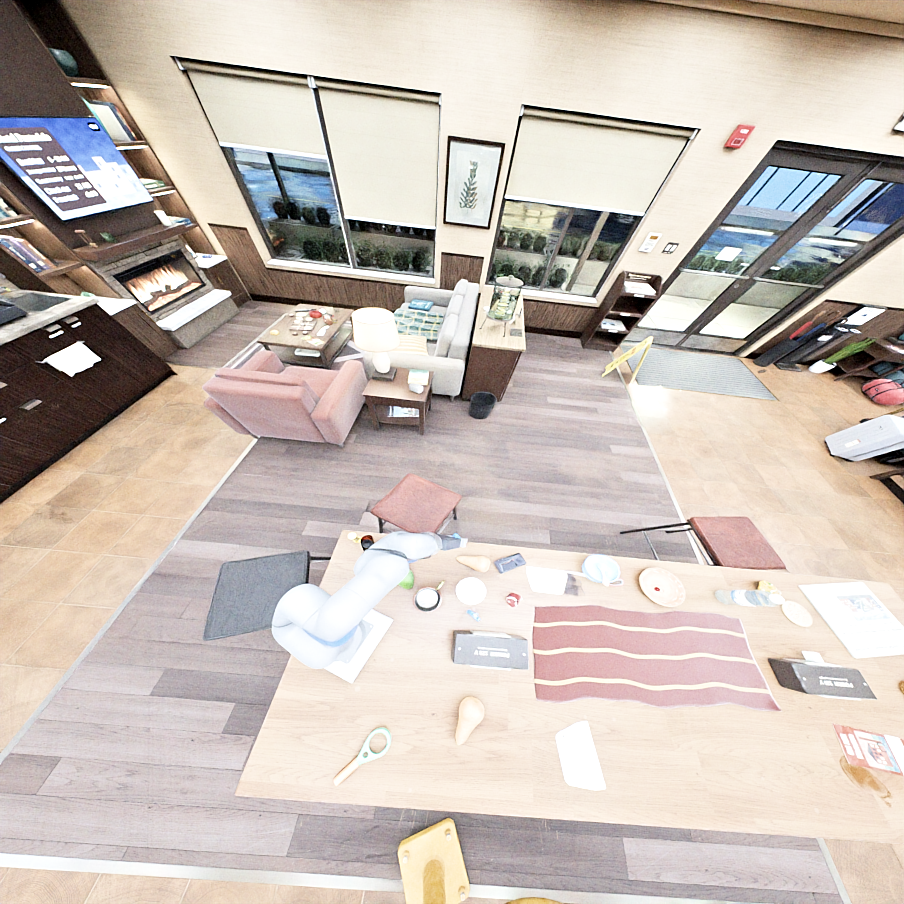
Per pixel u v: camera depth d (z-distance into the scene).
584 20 1.819
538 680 0.851
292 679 0.806
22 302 1.988
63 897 1.007
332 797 0.677
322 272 3.474
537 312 3.714
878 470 2.809
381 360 2.038
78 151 2.067
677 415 3.093
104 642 1.461
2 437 1.771
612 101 2.103
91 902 1.005
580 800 0.708
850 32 1.780
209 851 1.093
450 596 0.980
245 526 1.907
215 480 2.106
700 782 0.746
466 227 2.914
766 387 3.620
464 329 2.462
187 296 3.106
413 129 2.367
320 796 0.677
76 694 1.332
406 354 2.426
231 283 3.556
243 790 0.672
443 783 0.706
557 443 2.661
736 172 2.386
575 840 1.186
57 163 1.980
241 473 2.163
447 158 2.442
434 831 1.150
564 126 2.283
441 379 2.546
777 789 0.750
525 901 0.895
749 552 1.451
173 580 1.667
